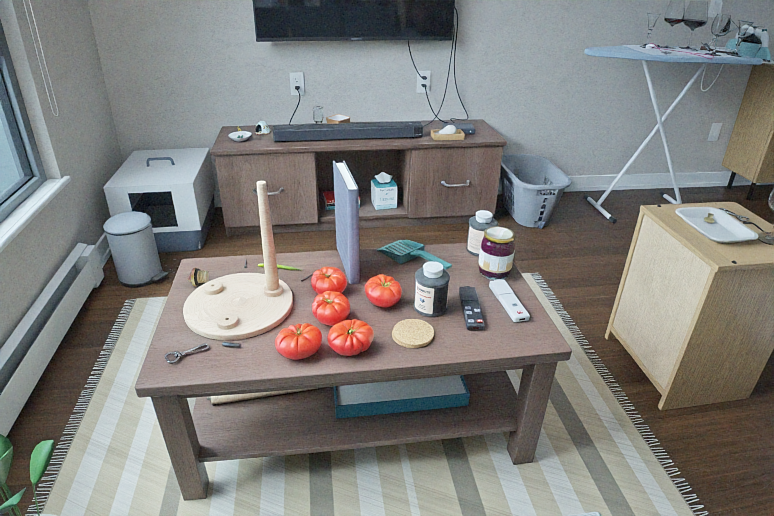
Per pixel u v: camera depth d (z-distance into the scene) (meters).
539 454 1.485
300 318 1.324
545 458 1.473
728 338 1.516
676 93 2.977
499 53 2.723
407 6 2.461
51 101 1.967
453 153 2.533
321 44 2.576
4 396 1.436
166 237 2.408
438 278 1.305
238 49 2.531
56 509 1.292
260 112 2.700
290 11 2.398
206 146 2.747
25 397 1.544
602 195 3.134
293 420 1.404
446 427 1.392
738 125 3.090
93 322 1.983
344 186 1.361
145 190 2.274
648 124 3.052
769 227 1.570
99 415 1.574
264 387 1.147
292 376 1.144
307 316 1.332
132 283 2.184
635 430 1.561
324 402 1.464
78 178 2.183
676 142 3.140
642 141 3.104
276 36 2.444
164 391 1.113
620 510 1.327
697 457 1.478
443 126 2.645
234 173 2.424
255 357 1.193
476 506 1.339
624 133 3.060
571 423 1.586
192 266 1.530
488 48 2.702
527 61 2.765
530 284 2.260
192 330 1.270
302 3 2.388
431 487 1.388
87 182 2.272
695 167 3.250
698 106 3.038
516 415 1.407
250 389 1.196
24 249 1.734
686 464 1.457
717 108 3.063
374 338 1.261
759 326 1.512
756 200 3.129
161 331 1.266
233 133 2.500
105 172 2.481
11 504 0.787
